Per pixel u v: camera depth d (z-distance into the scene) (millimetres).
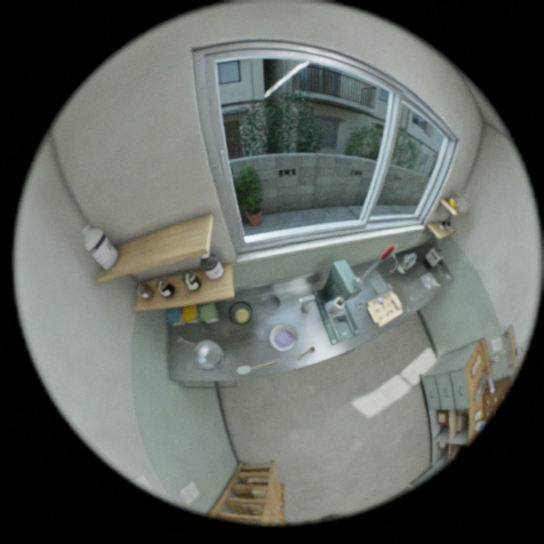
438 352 1064
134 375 376
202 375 683
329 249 864
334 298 994
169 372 662
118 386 241
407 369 1139
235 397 1162
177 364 705
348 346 789
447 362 724
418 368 1092
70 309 156
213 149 366
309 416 1008
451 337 900
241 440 798
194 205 472
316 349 799
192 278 590
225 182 483
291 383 1277
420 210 886
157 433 240
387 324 842
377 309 906
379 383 1128
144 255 395
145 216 425
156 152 281
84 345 171
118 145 188
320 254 881
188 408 621
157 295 623
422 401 743
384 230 876
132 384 330
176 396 591
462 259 830
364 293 1015
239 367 731
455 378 432
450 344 886
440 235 807
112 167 227
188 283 583
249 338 855
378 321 849
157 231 475
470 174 441
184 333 850
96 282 338
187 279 583
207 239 424
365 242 899
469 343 572
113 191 288
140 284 562
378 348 1415
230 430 877
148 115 176
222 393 1179
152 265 382
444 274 1042
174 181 379
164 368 635
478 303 568
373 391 1081
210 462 330
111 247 362
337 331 847
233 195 532
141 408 281
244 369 724
